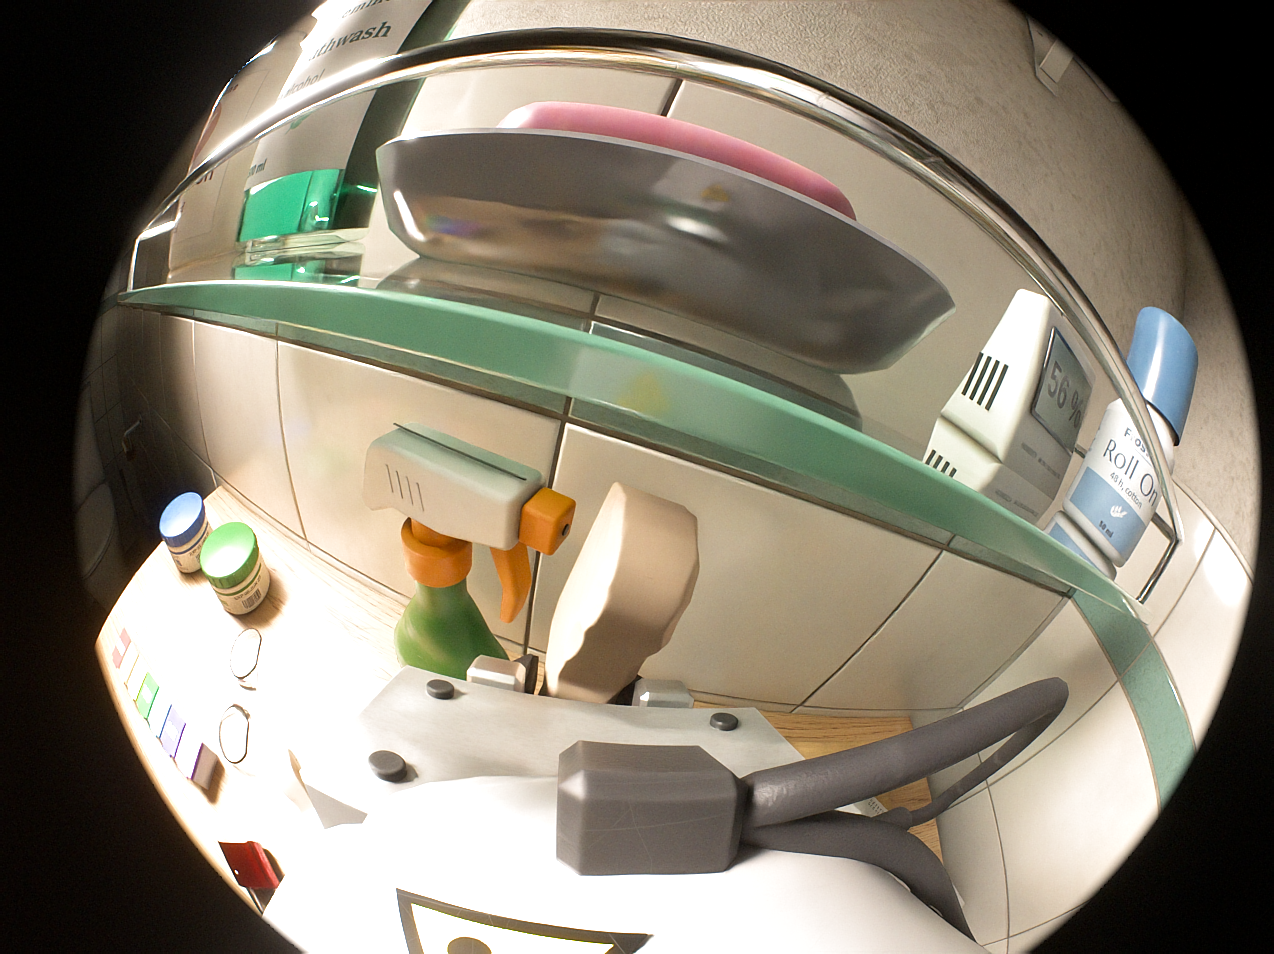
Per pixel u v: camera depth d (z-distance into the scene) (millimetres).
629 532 81
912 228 132
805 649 273
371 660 229
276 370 183
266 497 248
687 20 87
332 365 182
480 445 205
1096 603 206
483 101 108
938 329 155
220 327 157
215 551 160
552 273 55
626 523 82
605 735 63
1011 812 176
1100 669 167
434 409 195
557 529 122
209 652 125
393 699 53
